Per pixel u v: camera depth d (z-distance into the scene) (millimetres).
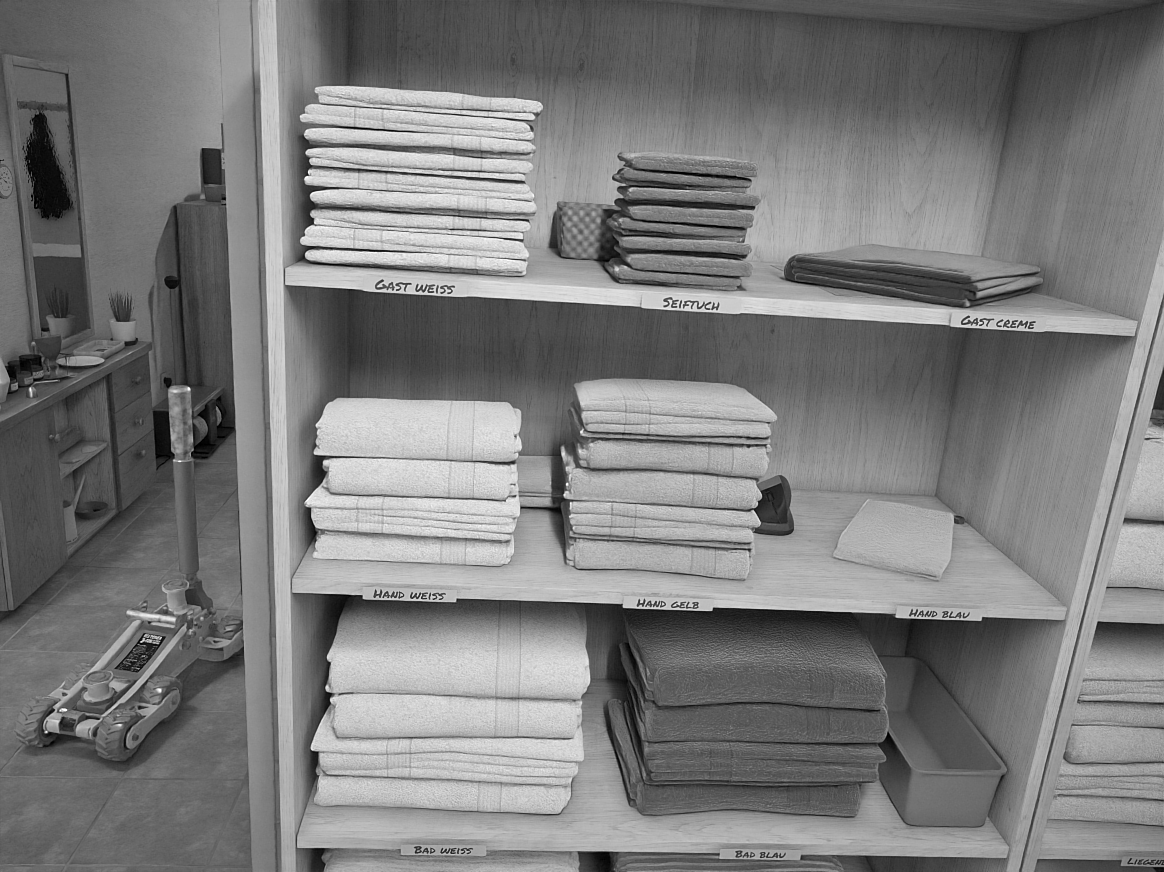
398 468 1132
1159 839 1335
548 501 1362
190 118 5240
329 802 1263
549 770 1251
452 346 1442
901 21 1332
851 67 1359
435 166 1015
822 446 1530
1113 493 1146
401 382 1454
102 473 3959
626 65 1338
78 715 2544
